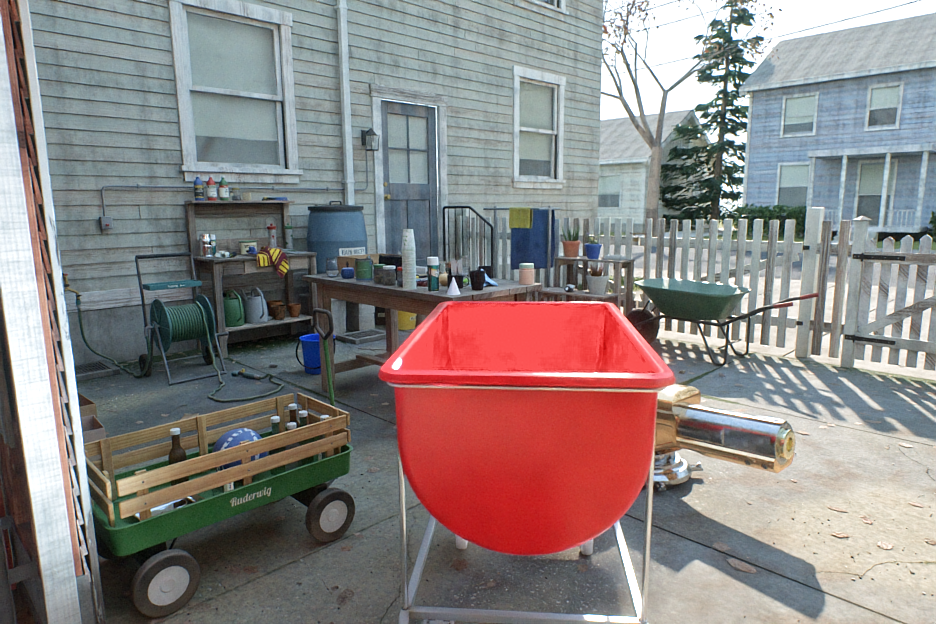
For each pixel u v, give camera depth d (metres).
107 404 4.002
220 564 2.200
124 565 2.199
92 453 2.112
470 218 7.642
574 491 1.436
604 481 1.424
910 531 2.379
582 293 5.696
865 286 4.591
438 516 1.484
